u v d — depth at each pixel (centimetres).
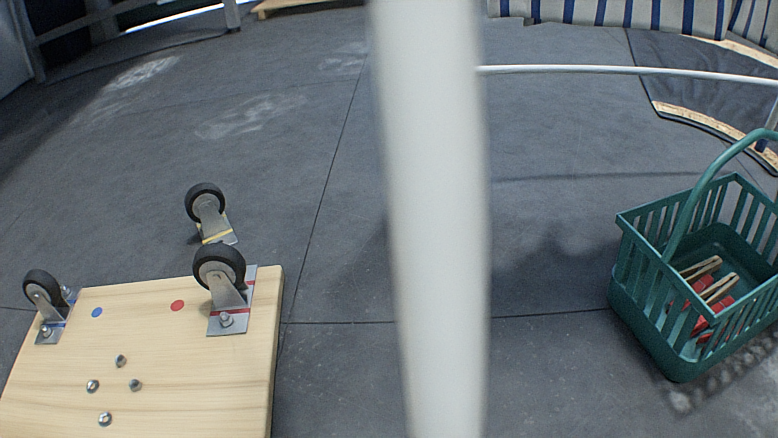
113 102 109.7
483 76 87.1
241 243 55.0
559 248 48.3
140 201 66.0
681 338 31.0
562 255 47.4
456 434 9.1
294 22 142.7
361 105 81.7
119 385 36.9
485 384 36.9
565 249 48.0
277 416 36.4
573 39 103.5
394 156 7.3
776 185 51.7
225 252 40.5
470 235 7.6
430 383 8.6
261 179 66.0
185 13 198.8
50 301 42.1
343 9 148.8
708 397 31.4
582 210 52.7
